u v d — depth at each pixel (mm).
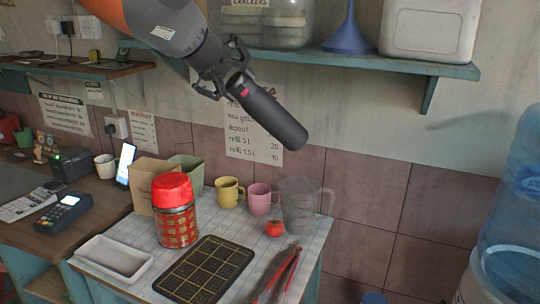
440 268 1003
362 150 951
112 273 795
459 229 930
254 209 1049
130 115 1258
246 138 1088
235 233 983
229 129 1101
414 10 619
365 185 993
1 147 1487
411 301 1096
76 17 1138
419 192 935
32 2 1236
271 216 1063
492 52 729
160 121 1214
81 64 1090
